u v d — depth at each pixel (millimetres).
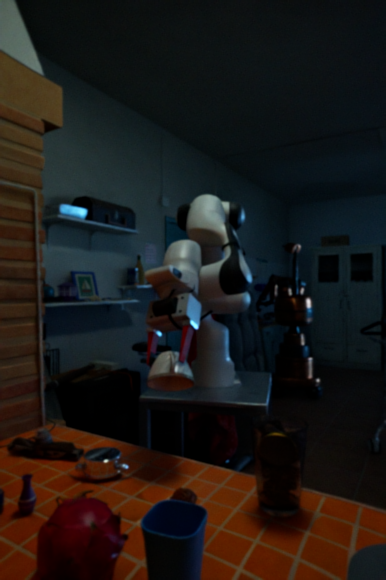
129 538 509
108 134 2748
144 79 2533
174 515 442
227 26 2035
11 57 875
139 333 3030
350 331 5416
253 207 5055
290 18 1998
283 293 3930
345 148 3811
